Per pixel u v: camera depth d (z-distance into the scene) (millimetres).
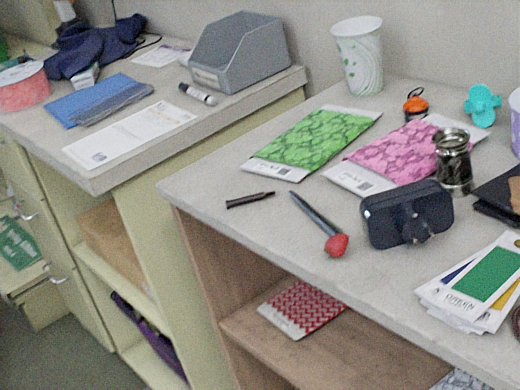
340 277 716
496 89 976
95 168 1131
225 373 1445
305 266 746
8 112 1489
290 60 1309
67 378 2013
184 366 1375
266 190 902
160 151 1167
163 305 1293
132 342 1907
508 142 863
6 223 2526
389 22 1084
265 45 1263
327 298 1088
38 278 2186
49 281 2213
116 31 1661
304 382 960
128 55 1616
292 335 1038
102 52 1672
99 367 2026
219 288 1095
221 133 1257
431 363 932
